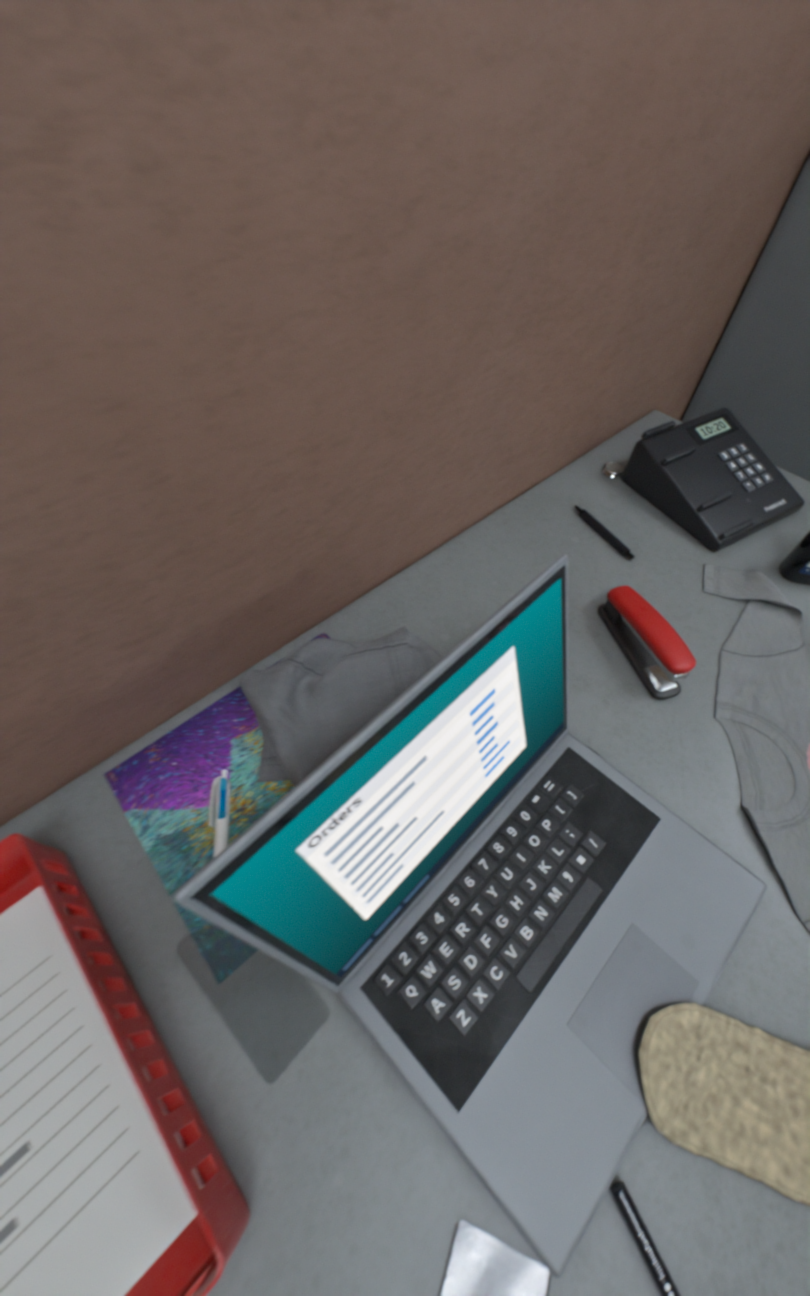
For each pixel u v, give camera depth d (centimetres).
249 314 32.9
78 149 23.2
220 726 52.1
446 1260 31.1
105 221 25.4
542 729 44.5
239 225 29.3
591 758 48.5
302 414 40.5
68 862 43.9
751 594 61.7
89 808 47.3
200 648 50.0
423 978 38.1
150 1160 32.1
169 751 50.5
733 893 41.6
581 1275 30.8
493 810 44.4
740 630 59.1
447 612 61.0
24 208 23.2
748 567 65.4
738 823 46.5
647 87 42.7
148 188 25.7
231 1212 30.3
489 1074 35.0
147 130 24.3
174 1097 35.2
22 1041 35.6
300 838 26.5
